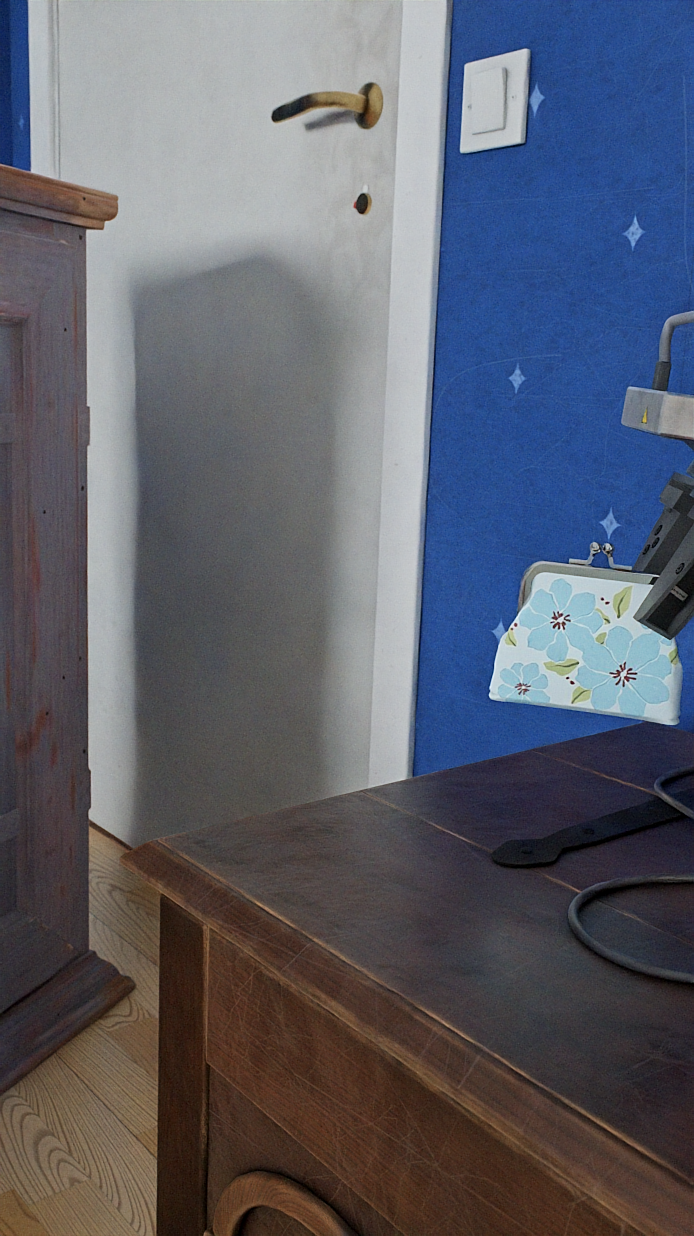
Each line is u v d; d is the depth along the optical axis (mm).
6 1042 1337
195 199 1637
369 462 1398
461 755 1317
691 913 662
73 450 1318
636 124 1064
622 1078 500
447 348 1276
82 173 1883
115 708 1963
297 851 724
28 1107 1287
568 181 1129
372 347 1375
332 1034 607
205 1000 708
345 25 1361
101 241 1855
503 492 1231
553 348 1162
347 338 1409
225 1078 703
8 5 2022
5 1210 1130
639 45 1054
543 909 658
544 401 1177
